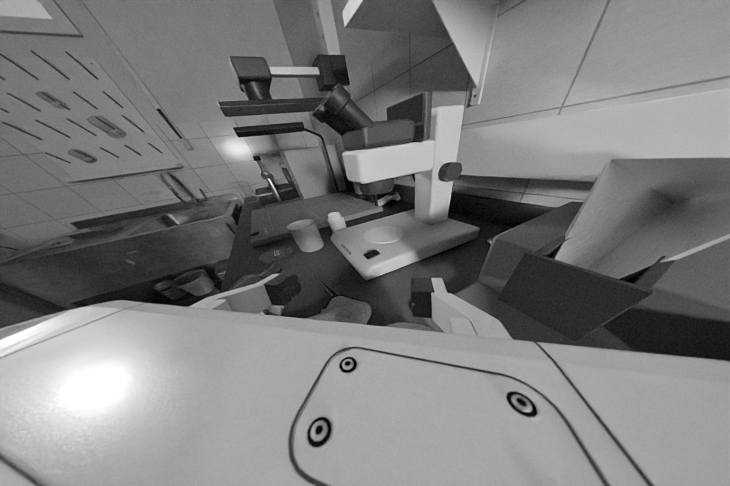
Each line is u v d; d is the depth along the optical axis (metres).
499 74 0.367
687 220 0.160
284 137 1.324
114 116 0.945
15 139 0.865
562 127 0.299
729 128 0.199
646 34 0.233
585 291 0.114
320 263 0.421
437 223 0.447
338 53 0.532
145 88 0.940
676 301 0.130
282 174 1.449
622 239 0.170
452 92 0.455
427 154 0.320
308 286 0.353
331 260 0.426
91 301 0.995
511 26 0.324
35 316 0.797
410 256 0.349
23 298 0.788
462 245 0.412
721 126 0.201
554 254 0.148
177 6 0.864
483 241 0.416
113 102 0.921
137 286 1.285
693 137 0.217
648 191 0.213
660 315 0.139
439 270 0.345
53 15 0.754
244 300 0.091
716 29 0.202
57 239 0.951
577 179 0.313
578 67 0.287
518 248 0.205
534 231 0.219
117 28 0.828
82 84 0.857
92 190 1.056
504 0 0.317
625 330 0.161
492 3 0.323
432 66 0.466
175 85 0.985
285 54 1.103
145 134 1.022
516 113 0.374
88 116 0.911
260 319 0.055
